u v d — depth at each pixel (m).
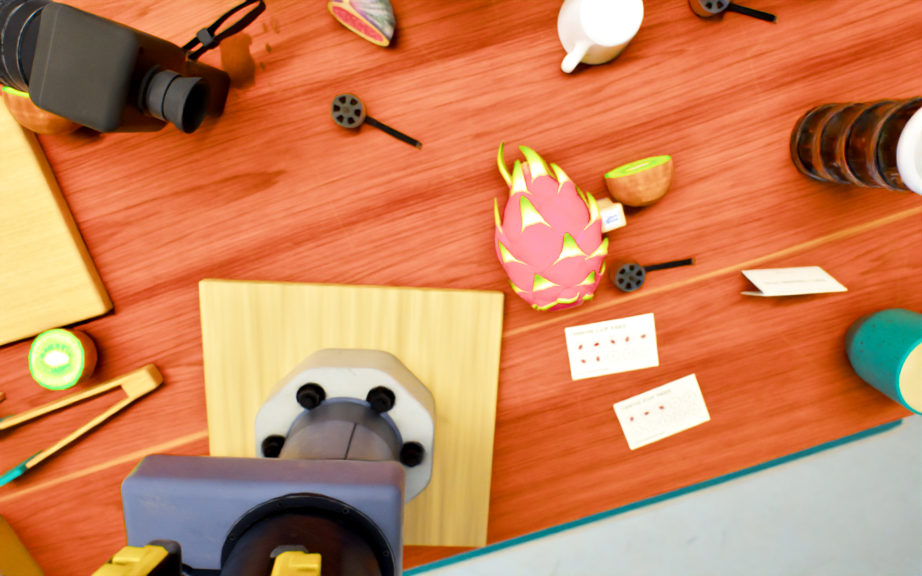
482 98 0.480
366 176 0.493
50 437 0.545
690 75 0.481
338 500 0.348
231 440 0.538
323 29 0.461
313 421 0.451
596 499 0.586
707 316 0.538
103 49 0.295
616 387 0.554
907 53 0.483
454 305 0.512
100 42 0.294
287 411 0.483
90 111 0.302
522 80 0.477
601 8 0.420
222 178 0.489
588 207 0.459
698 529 1.700
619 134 0.492
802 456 1.644
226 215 0.497
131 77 0.304
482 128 0.486
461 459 0.553
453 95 0.478
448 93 0.478
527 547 1.688
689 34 0.473
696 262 0.524
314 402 0.472
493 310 0.515
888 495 1.696
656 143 0.495
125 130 0.322
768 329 0.544
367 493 0.350
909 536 1.735
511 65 0.474
